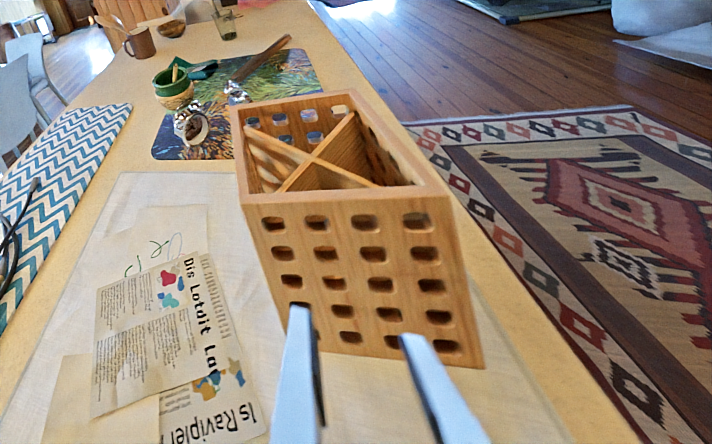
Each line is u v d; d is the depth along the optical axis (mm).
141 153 503
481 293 218
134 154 506
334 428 185
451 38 1905
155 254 326
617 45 1426
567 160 1033
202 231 334
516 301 209
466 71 1593
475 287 222
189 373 229
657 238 791
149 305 280
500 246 880
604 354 654
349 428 183
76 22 6969
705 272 714
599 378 630
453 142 1235
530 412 168
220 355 232
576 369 177
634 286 728
